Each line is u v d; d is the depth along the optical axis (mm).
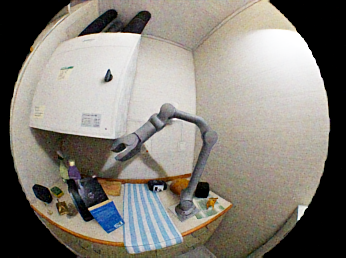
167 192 562
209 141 350
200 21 451
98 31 271
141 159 669
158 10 350
